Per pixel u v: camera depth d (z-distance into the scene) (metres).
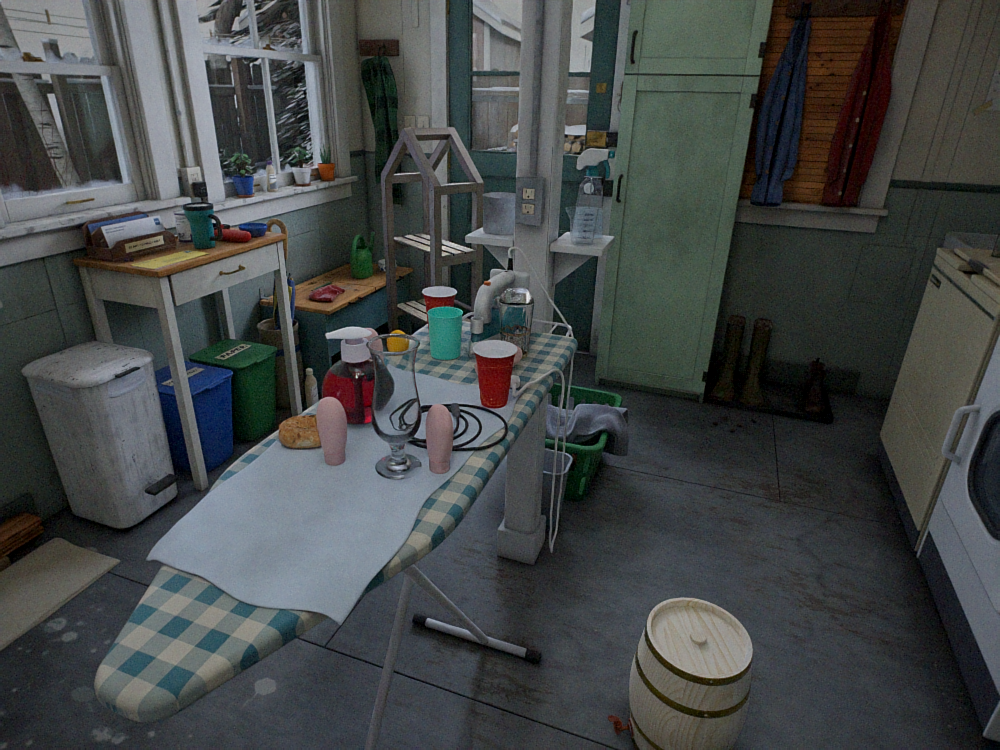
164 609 0.689
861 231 2.961
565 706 1.570
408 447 1.010
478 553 2.084
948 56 2.624
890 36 2.666
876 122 2.673
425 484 0.915
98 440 1.979
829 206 2.942
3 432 2.017
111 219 2.181
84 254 2.179
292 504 0.865
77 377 1.902
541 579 1.979
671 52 2.593
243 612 0.687
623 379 3.214
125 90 2.256
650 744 1.397
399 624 1.280
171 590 0.715
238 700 1.567
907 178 2.834
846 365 3.227
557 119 1.509
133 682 0.604
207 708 1.545
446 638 1.758
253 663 0.654
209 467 2.479
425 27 3.325
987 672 1.521
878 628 1.823
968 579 1.690
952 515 1.773
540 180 1.531
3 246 1.912
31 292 2.030
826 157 2.912
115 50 2.222
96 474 2.042
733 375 3.254
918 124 2.745
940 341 2.141
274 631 0.667
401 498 0.884
